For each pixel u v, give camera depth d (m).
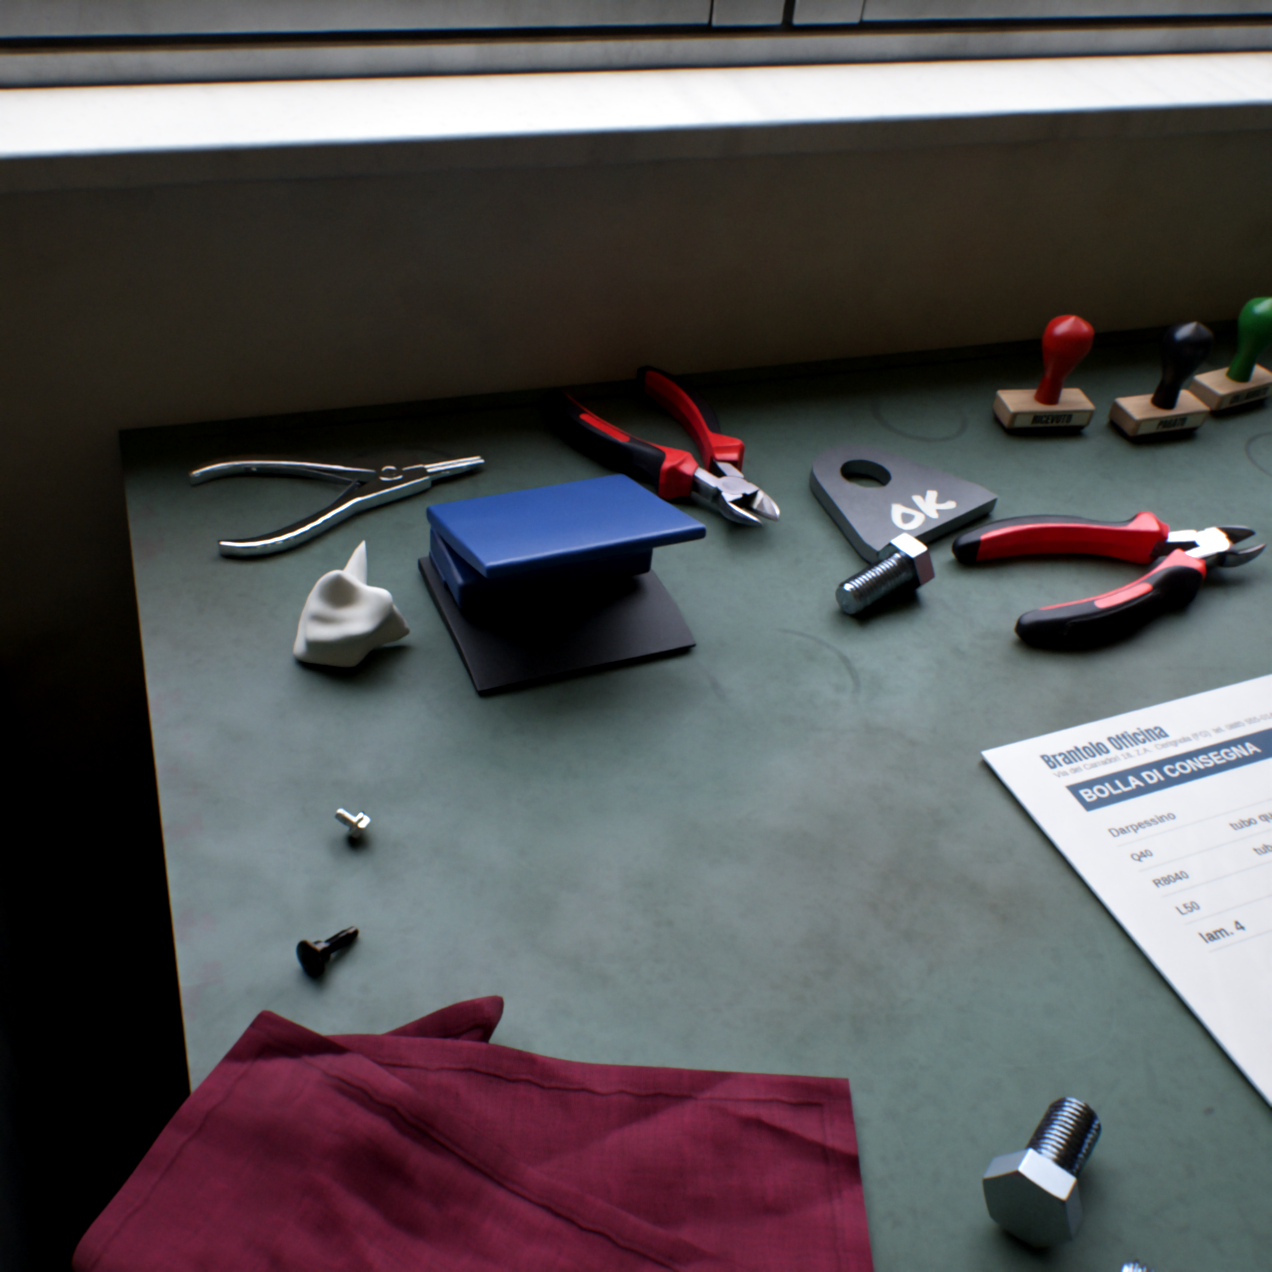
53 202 0.673
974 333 0.923
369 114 0.696
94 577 0.830
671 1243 0.433
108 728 0.915
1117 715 0.650
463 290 0.778
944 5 0.821
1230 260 0.952
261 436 0.771
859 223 0.833
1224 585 0.738
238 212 0.706
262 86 0.714
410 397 0.815
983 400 0.871
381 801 0.571
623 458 0.763
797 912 0.545
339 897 0.530
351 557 0.631
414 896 0.534
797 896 0.551
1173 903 0.558
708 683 0.645
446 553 0.653
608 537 0.602
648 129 0.716
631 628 0.659
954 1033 0.507
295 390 0.787
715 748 0.612
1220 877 0.571
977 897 0.558
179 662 0.623
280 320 0.754
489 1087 0.463
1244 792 0.611
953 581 0.721
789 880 0.557
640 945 0.526
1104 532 0.735
